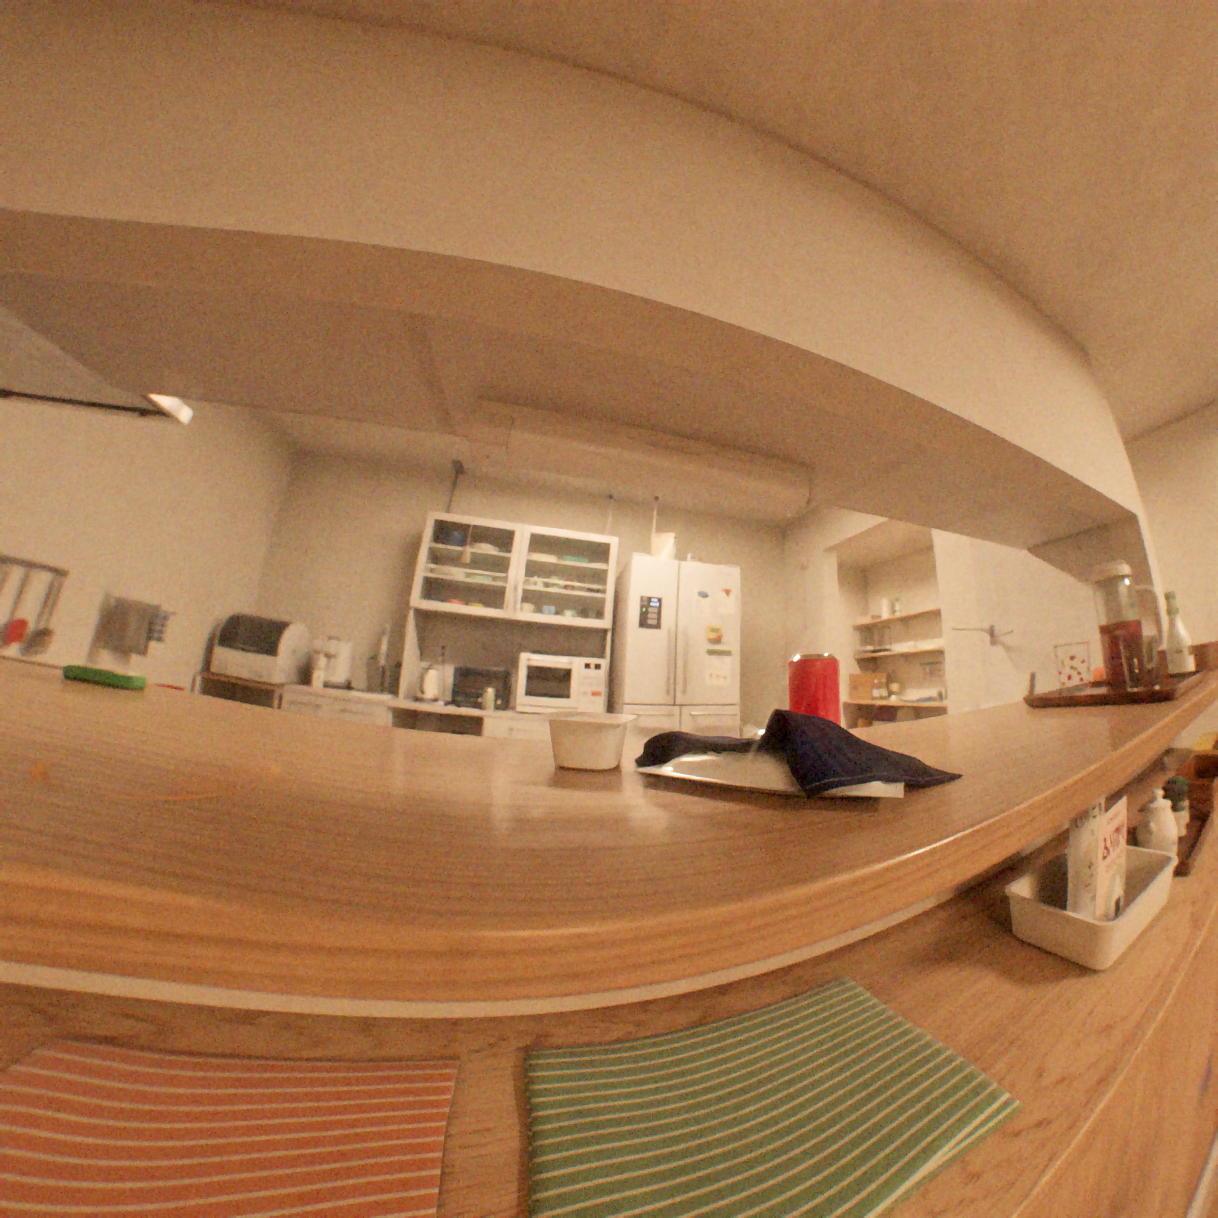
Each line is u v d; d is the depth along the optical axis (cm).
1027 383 96.1
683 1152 12.6
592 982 9.7
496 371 60.8
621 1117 14.6
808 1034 23.0
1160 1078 17.8
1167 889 29.1
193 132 24.2
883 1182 10.3
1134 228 88.0
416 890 9.9
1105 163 72.8
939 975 29.0
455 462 239.5
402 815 15.7
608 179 53.5
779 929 12.7
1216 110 49.6
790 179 76.5
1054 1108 12.5
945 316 84.9
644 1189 10.2
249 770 14.5
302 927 6.6
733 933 12.0
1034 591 151.8
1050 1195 8.4
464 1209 7.5
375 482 229.6
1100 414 125.6
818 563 303.5
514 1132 12.3
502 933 9.2
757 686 310.1
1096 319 126.7
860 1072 18.6
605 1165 11.2
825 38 58.7
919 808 22.0
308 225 31.4
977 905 40.6
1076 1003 20.7
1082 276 110.2
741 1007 27.0
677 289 52.2
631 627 215.9
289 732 23.9
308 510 203.9
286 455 193.7
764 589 335.9
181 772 11.1
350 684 184.9
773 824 21.0
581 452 73.6
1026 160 78.6
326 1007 16.2
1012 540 145.0
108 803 6.6
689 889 13.4
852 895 14.3
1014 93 63.2
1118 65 49.9
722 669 230.6
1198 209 74.7
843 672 448.0
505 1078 16.1
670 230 55.3
